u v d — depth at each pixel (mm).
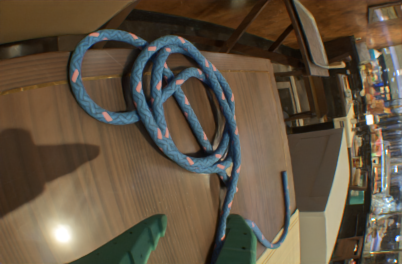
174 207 234
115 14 329
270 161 399
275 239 391
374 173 3359
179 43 241
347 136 1509
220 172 281
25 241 121
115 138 197
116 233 183
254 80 392
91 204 171
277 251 397
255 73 399
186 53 266
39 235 132
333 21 1676
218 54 324
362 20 1616
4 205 115
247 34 1826
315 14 1487
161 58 216
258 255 345
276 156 420
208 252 261
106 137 191
